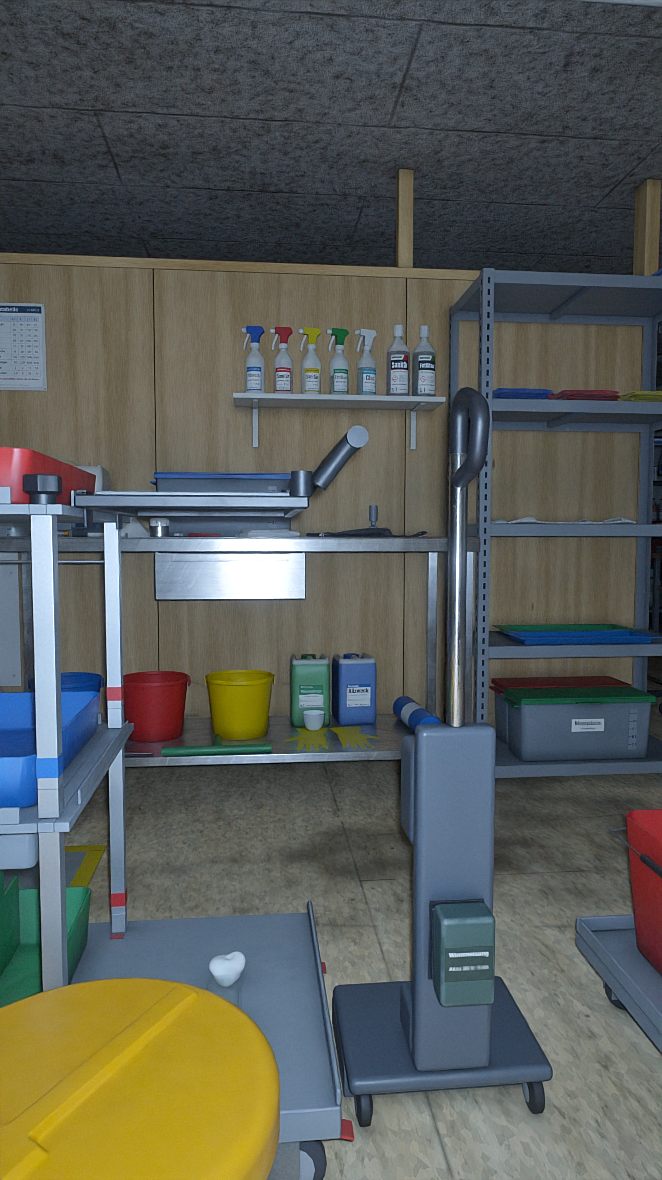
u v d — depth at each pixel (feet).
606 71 7.732
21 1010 2.663
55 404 9.473
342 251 12.588
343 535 8.207
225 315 9.605
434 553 9.847
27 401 9.437
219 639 9.880
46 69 7.712
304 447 9.819
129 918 5.945
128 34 7.175
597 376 10.144
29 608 9.382
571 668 10.389
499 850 7.253
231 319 9.616
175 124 8.734
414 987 3.806
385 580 10.046
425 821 3.710
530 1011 4.782
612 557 10.339
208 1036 2.525
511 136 8.984
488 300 8.434
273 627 9.940
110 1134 2.110
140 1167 1.999
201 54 7.470
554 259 12.935
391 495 9.976
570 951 5.479
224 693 8.618
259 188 10.327
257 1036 2.527
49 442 9.497
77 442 9.531
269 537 7.887
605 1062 4.317
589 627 10.237
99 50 7.411
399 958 5.384
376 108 8.403
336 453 3.223
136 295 9.480
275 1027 3.741
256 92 8.105
